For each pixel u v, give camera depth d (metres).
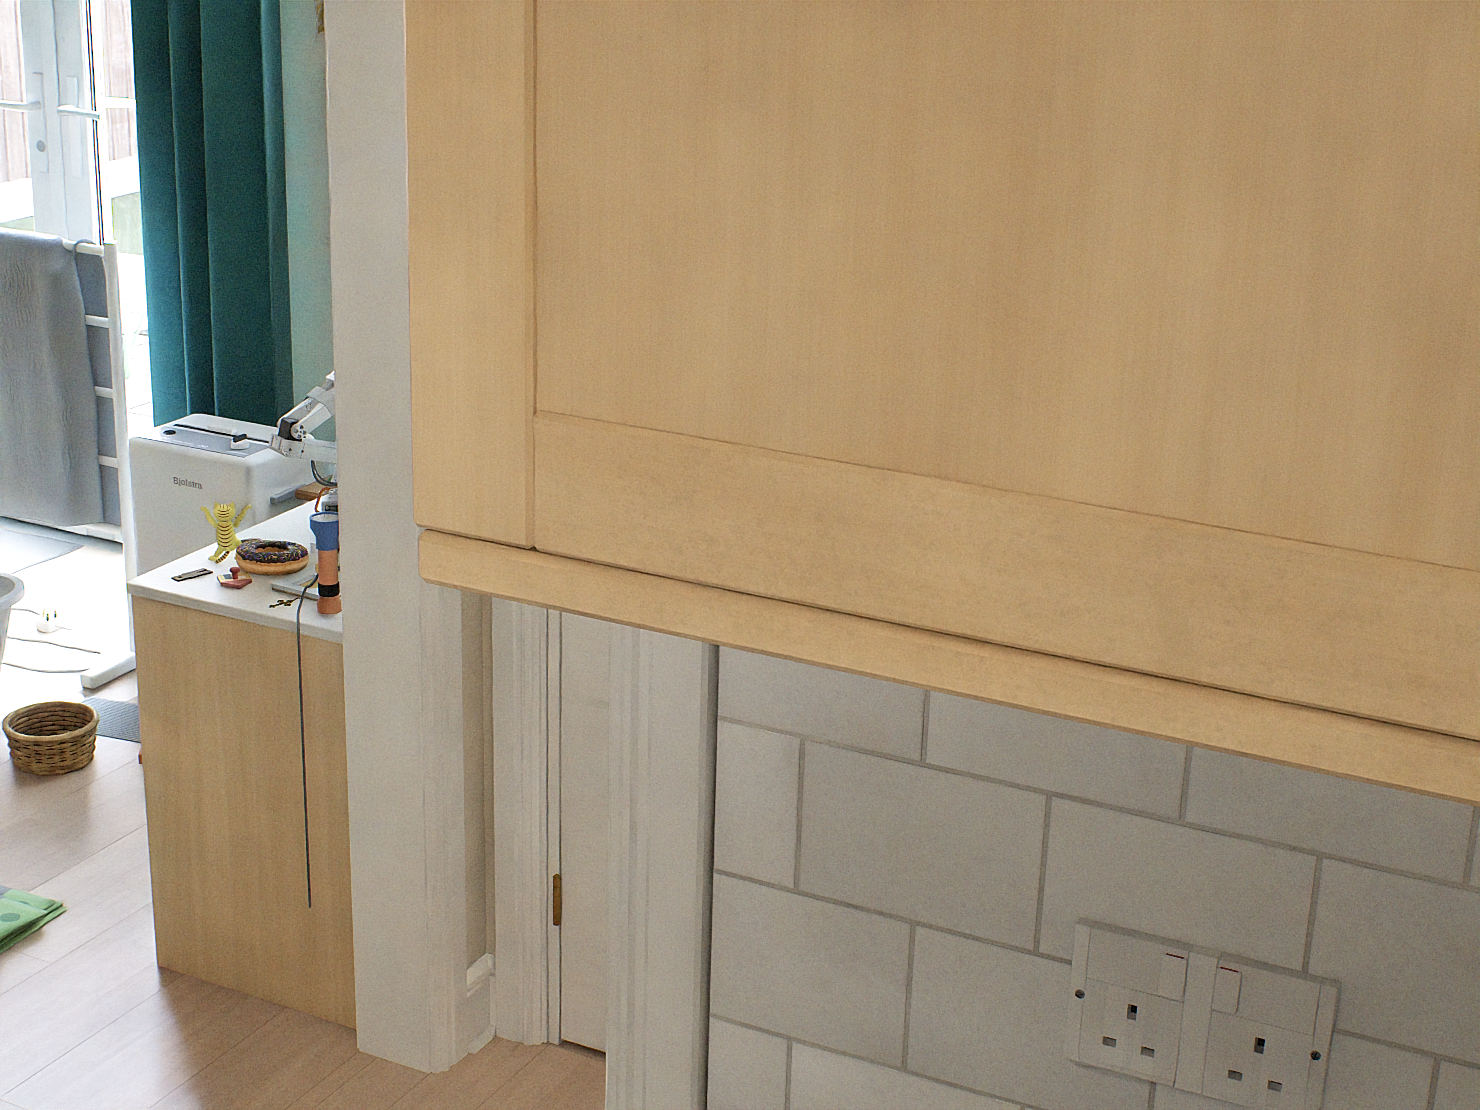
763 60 0.858
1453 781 0.815
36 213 5.021
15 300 4.356
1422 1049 1.187
